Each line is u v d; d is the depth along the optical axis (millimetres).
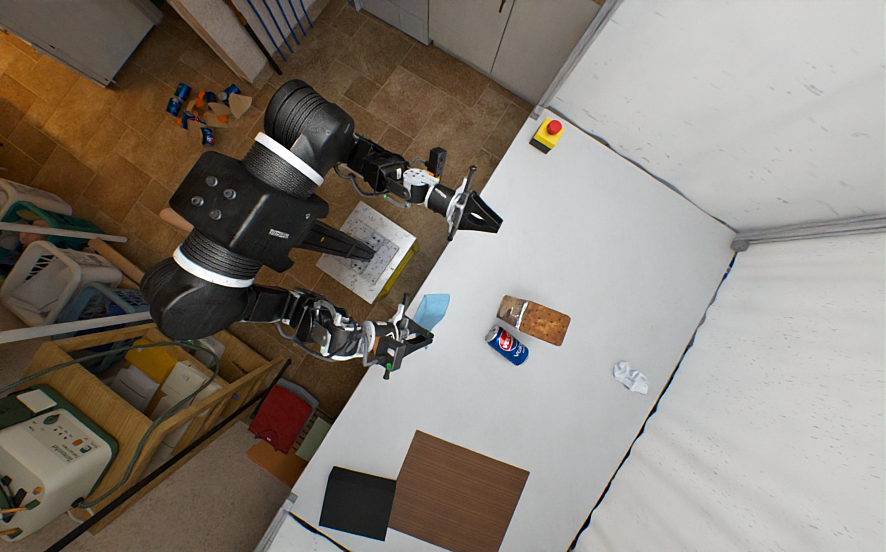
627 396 683
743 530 421
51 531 673
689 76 472
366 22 1590
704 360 638
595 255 705
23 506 559
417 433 673
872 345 410
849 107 377
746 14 361
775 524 398
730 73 425
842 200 488
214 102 1496
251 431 1261
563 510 664
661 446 618
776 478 427
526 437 676
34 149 1534
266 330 1475
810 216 553
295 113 290
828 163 447
